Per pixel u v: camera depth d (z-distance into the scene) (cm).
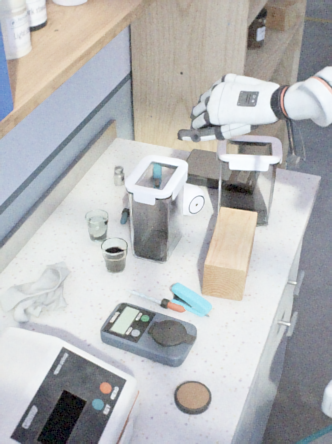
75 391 108.9
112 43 185.4
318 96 114.9
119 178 176.9
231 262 139.6
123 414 110.0
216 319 139.0
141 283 147.9
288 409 230.3
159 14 186.9
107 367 114.4
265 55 240.6
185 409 119.7
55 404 105.9
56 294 143.4
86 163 181.9
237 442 127.2
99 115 187.2
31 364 110.2
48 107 158.6
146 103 205.1
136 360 130.4
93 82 179.1
